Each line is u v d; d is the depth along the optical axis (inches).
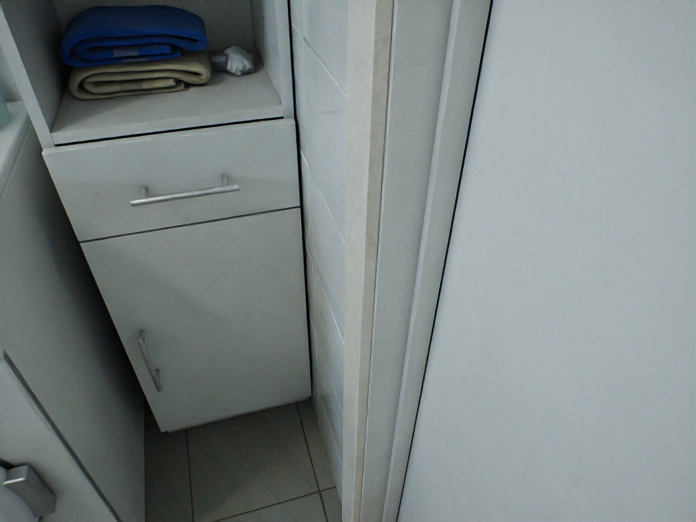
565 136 13.57
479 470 23.15
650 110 10.79
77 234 32.41
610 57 11.57
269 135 32.07
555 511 17.41
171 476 48.90
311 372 50.45
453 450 25.90
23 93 26.99
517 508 20.15
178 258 35.97
